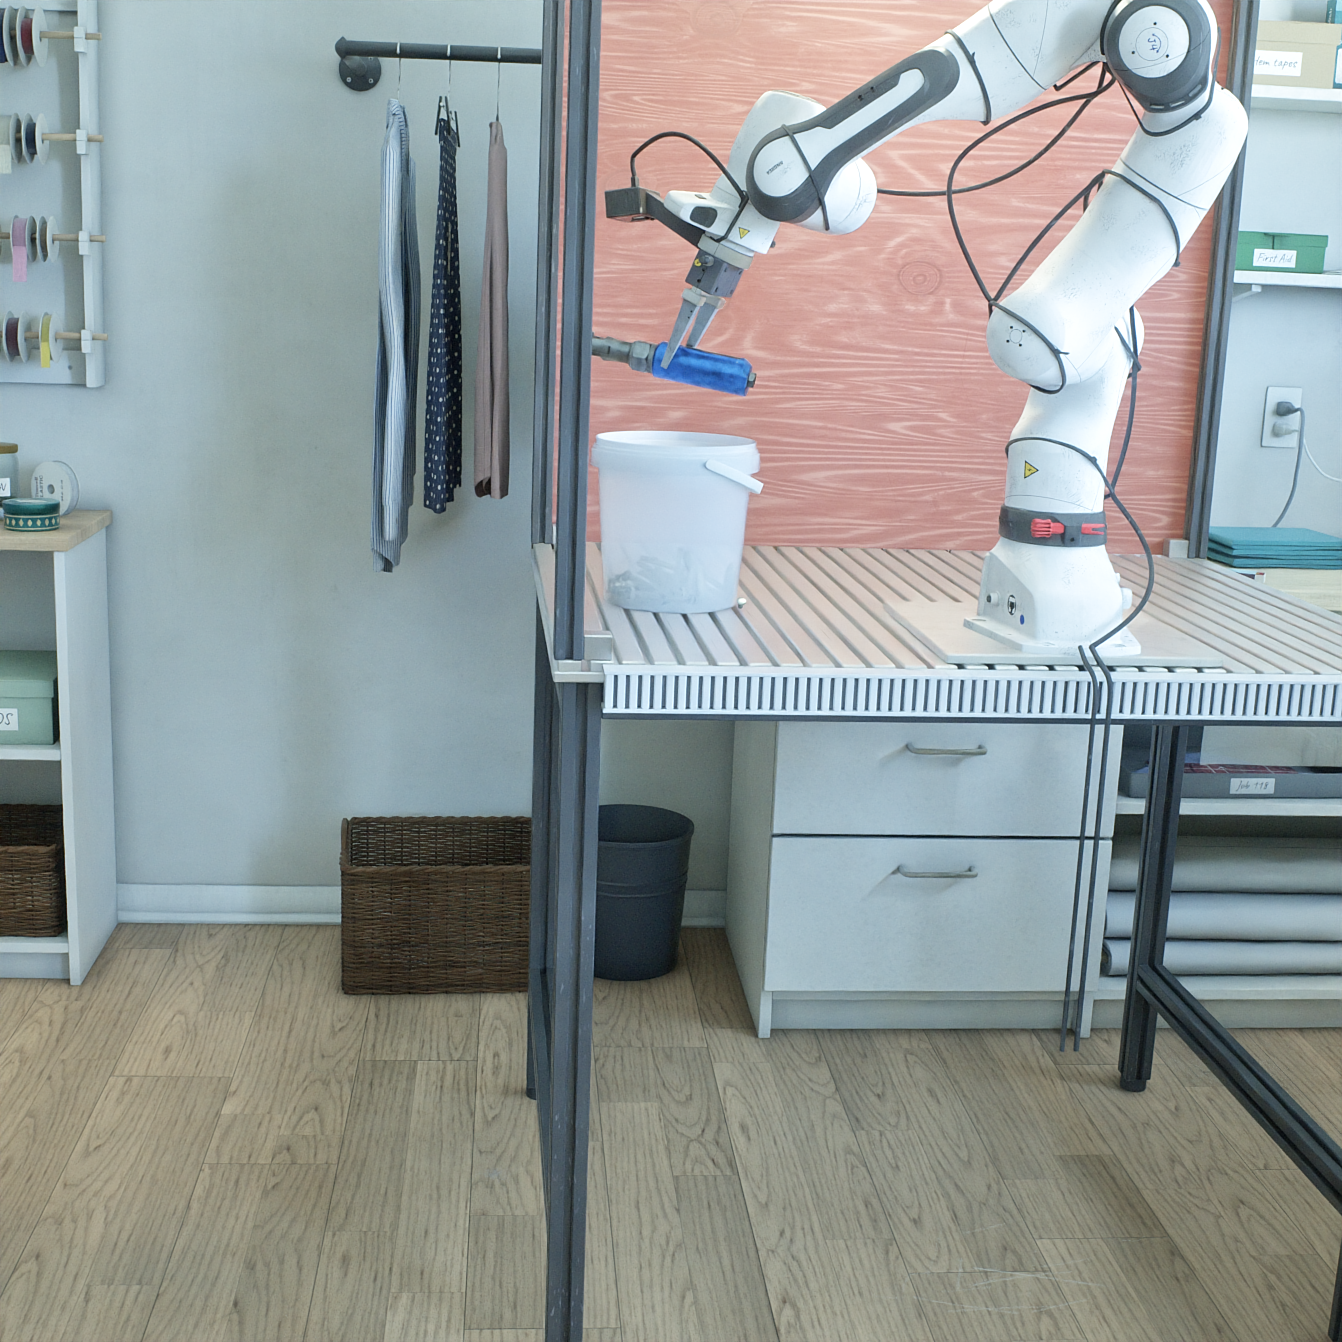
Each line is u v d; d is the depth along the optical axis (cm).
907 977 302.4
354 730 344.0
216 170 319.5
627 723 347.9
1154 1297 230.2
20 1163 253.0
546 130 249.5
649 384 261.7
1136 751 335.9
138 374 326.2
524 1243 237.9
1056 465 197.8
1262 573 299.4
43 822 336.6
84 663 314.6
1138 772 320.5
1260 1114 239.6
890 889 298.6
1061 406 201.9
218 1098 275.4
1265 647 208.1
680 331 210.3
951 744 293.9
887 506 269.3
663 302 259.3
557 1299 202.7
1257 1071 246.8
